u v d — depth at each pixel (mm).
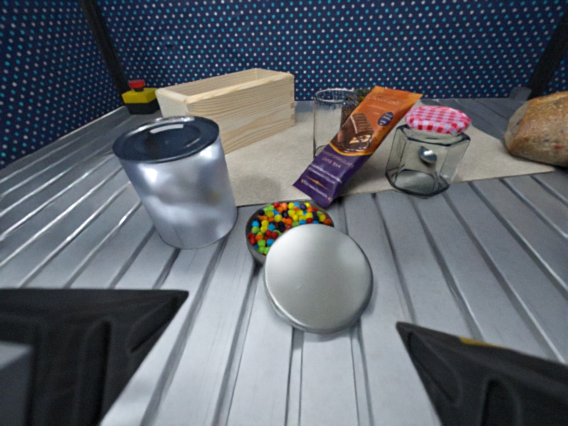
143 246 316
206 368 196
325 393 180
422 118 307
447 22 598
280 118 536
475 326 215
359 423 168
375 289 244
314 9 609
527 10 570
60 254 299
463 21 594
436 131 291
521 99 658
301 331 228
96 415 53
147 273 271
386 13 600
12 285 267
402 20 605
